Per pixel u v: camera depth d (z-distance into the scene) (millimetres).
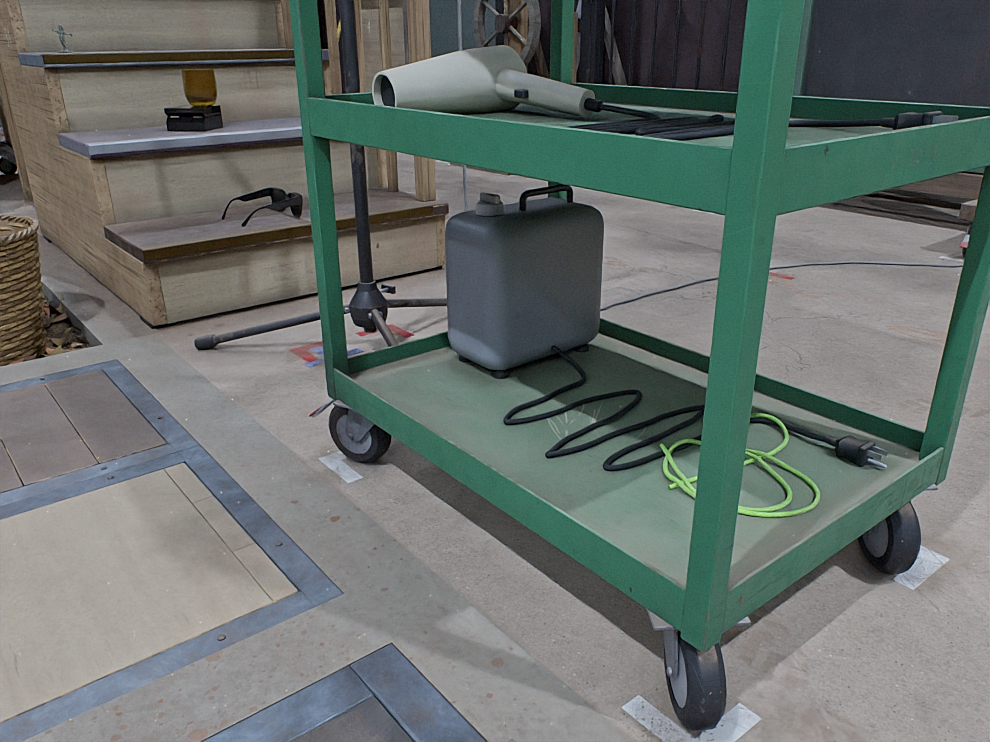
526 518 816
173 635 835
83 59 1922
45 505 1070
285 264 1831
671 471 885
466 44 4094
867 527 807
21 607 877
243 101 2210
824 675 778
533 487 856
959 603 875
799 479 868
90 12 2159
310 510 1053
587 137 618
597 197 3043
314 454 1193
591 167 623
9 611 871
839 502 825
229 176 1969
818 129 834
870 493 840
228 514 1045
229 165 1961
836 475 875
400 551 968
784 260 2190
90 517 1041
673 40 3699
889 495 819
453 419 1008
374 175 2221
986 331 1664
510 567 938
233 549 974
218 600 886
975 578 914
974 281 812
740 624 688
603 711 738
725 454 588
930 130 635
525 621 852
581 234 1116
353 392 1066
